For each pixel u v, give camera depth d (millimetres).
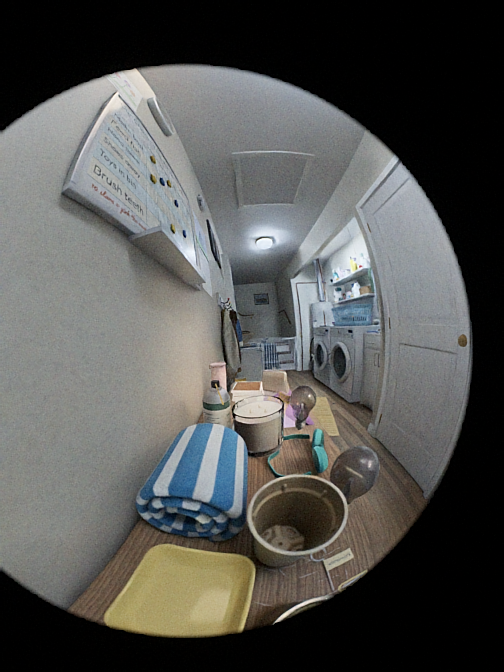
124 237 223
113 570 79
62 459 114
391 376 769
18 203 67
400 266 515
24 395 94
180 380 419
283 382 564
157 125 306
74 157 97
